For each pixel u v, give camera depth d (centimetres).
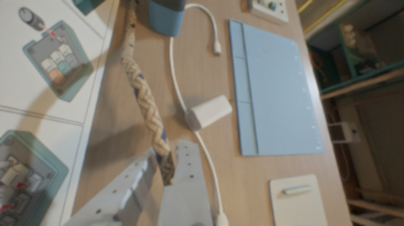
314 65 153.4
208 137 19.6
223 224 16.1
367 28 139.9
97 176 14.4
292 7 37.7
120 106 16.9
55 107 11.1
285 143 23.7
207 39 24.4
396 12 123.2
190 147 10.0
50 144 10.7
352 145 147.7
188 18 24.2
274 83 26.8
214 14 26.7
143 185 8.6
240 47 26.3
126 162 15.5
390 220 105.8
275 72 27.8
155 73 19.5
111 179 14.7
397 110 126.2
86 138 13.6
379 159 133.5
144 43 20.2
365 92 138.2
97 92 15.1
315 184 23.4
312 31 148.3
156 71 19.6
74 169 12.4
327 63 165.2
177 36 22.4
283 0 34.7
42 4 10.5
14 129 8.8
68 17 12.3
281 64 29.1
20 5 9.3
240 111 22.4
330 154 27.1
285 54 30.5
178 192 5.4
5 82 8.5
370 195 132.6
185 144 10.5
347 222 24.0
